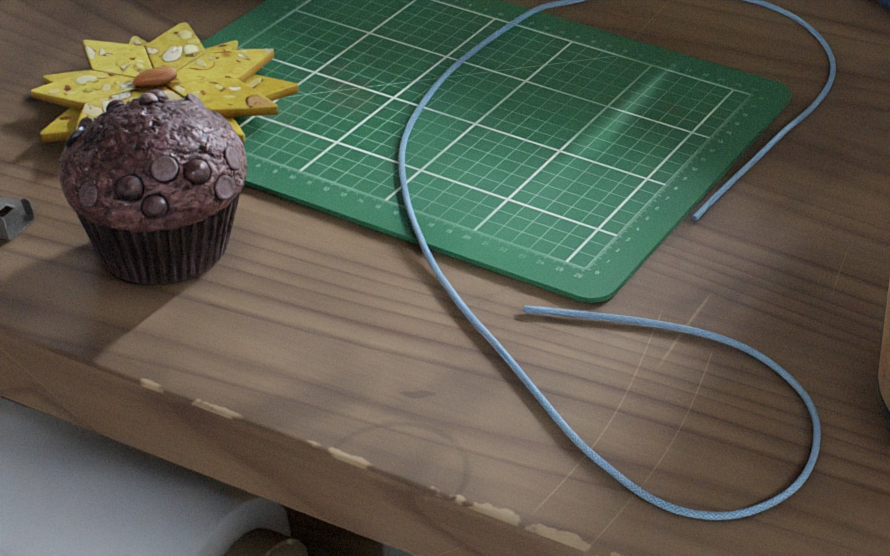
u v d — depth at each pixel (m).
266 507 1.084
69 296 0.846
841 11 1.123
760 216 0.936
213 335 0.830
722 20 1.103
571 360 0.832
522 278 0.876
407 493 0.761
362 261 0.883
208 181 0.833
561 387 0.816
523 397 0.809
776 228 0.928
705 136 0.988
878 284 0.895
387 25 1.064
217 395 0.797
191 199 0.829
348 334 0.837
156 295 0.851
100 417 0.820
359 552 1.188
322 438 0.779
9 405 1.126
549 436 0.789
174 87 0.974
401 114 0.986
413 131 0.973
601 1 1.113
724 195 0.950
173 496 1.059
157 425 0.807
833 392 0.826
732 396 0.819
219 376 0.807
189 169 0.827
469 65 1.033
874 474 0.783
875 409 0.818
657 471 0.776
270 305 0.850
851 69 1.065
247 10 1.075
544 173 0.949
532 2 1.106
